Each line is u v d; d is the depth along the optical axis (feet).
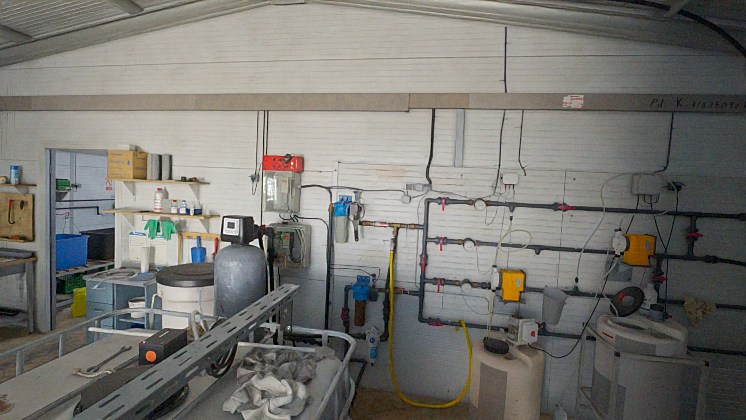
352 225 10.190
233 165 11.077
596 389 7.944
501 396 7.793
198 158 11.289
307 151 10.617
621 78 9.006
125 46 11.615
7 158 12.724
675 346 6.984
